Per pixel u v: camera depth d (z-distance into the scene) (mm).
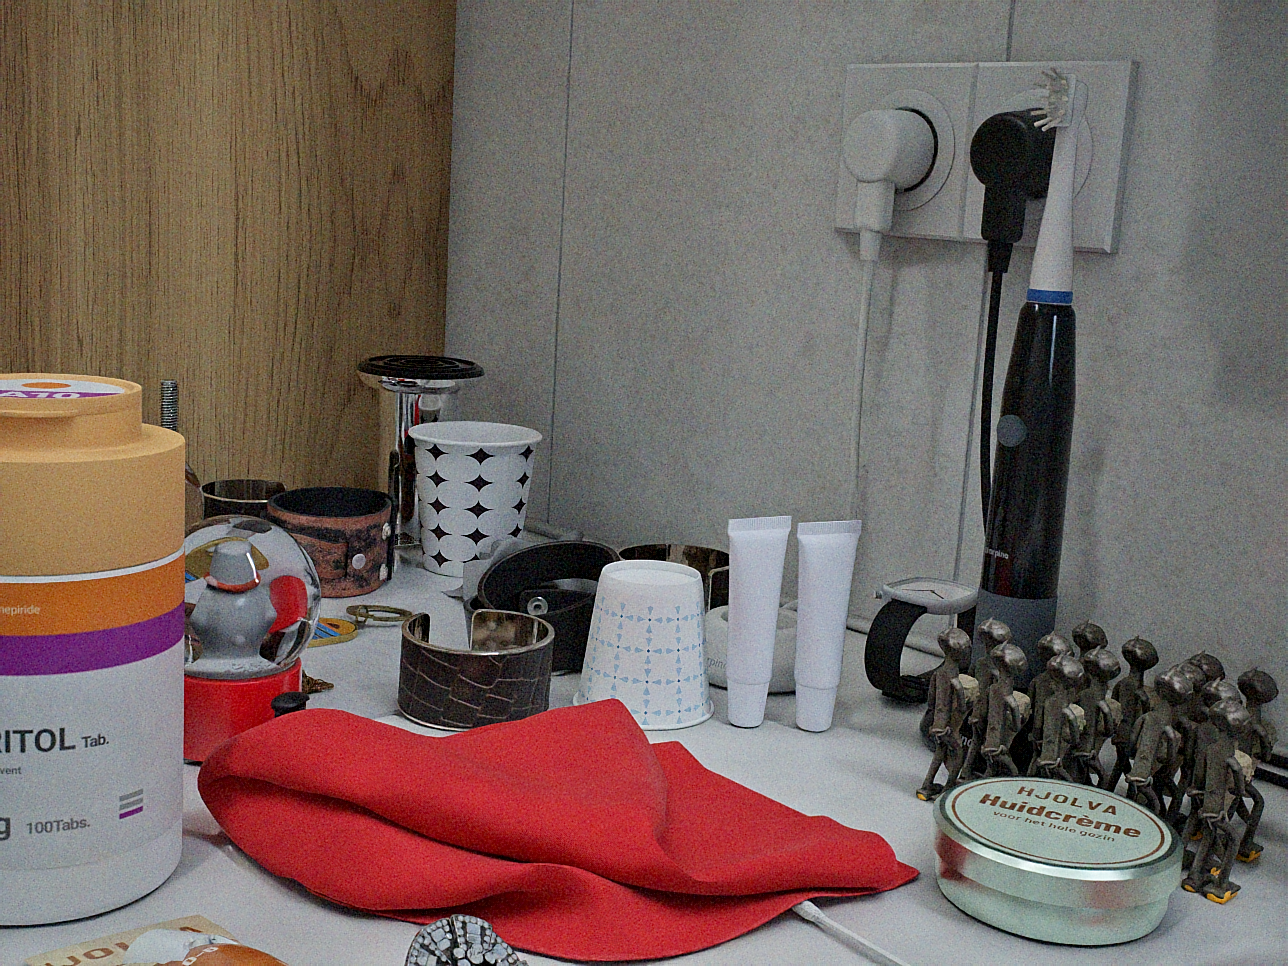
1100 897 459
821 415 802
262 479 902
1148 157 662
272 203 917
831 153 782
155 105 856
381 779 481
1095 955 462
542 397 959
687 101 850
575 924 449
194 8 862
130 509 434
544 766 535
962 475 744
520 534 856
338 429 978
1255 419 639
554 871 454
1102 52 673
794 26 792
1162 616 676
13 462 414
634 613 628
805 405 809
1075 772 610
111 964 408
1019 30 700
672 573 664
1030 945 466
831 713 638
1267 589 642
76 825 438
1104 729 545
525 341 966
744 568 623
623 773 514
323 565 779
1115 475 686
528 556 742
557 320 944
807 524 623
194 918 447
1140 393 674
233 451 928
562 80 920
